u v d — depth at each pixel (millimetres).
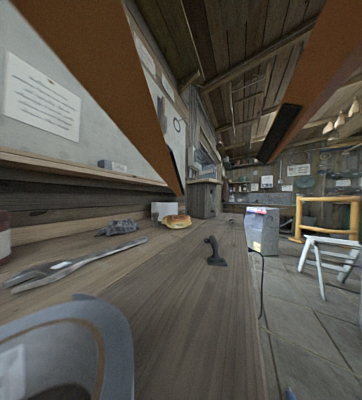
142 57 582
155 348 83
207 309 113
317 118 1981
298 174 2860
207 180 548
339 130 2264
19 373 60
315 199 1991
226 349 83
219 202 2932
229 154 3385
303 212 2835
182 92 975
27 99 261
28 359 62
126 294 130
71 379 67
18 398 60
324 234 2674
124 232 345
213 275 163
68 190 345
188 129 1099
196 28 878
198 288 139
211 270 174
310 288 1063
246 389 66
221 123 1989
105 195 440
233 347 84
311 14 838
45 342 64
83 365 65
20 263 190
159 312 110
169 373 71
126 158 490
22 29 254
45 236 296
